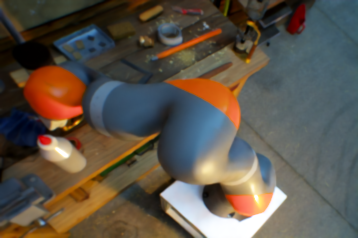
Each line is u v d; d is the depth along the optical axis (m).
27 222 0.800
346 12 3.041
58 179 0.925
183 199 1.158
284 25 2.716
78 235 1.664
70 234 1.641
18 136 0.918
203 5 1.345
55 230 1.454
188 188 1.179
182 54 1.219
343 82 2.678
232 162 0.555
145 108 0.490
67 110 0.573
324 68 2.671
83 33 1.115
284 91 2.447
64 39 1.070
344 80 2.691
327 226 2.128
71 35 1.080
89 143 0.990
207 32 1.298
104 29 1.157
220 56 1.272
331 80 2.644
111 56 1.125
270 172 0.824
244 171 0.612
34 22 0.929
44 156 0.778
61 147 0.779
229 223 1.177
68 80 0.571
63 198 1.511
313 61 2.662
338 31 2.902
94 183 1.577
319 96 2.538
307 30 2.781
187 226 1.715
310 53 2.687
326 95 2.565
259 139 2.219
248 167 0.619
